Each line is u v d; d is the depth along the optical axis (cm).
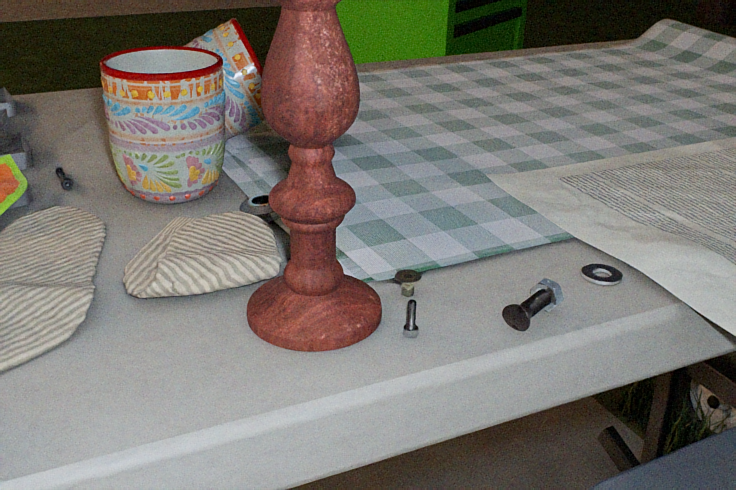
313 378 41.3
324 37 38.2
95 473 35.3
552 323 46.7
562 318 47.3
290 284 44.6
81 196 61.2
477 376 43.1
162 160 57.3
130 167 58.1
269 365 42.3
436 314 47.3
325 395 40.1
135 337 44.3
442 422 43.4
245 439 38.0
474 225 57.4
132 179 58.7
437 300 48.7
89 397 39.4
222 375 41.4
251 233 54.5
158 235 54.7
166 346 43.6
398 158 69.2
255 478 39.3
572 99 86.8
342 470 41.7
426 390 41.9
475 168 67.5
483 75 94.4
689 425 147.8
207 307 47.3
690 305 48.3
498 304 48.5
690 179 66.5
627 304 48.9
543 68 98.1
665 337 48.9
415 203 60.5
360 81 90.4
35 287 46.5
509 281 51.1
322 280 44.2
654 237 55.5
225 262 48.2
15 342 42.8
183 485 37.5
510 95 87.5
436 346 44.3
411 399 41.7
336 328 43.7
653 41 109.8
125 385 40.4
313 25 38.0
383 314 47.1
